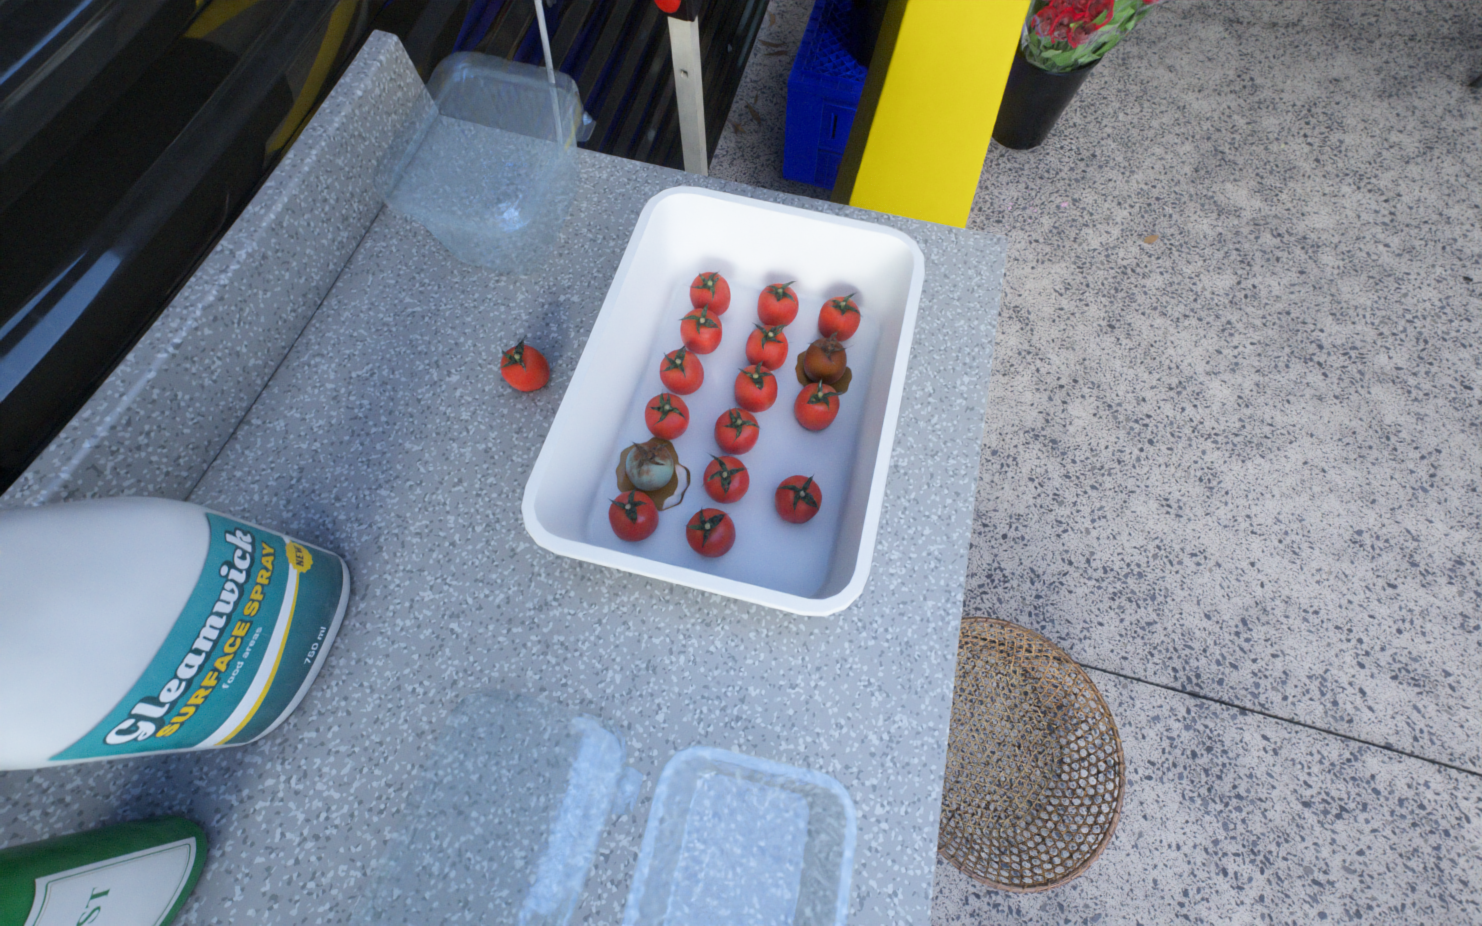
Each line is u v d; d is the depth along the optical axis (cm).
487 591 37.1
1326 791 113.3
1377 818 112.1
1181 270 156.5
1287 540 130.4
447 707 34.6
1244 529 131.1
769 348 40.5
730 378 42.8
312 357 42.8
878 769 34.0
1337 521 132.3
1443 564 129.5
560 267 46.3
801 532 38.7
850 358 43.7
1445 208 164.4
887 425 34.2
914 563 38.4
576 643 36.0
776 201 49.3
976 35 81.3
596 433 37.5
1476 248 159.7
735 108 174.8
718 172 165.7
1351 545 130.4
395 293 45.0
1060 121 175.5
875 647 36.4
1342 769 114.7
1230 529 131.0
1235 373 145.5
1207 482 134.9
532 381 40.5
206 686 28.5
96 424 34.0
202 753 33.7
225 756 33.7
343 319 44.0
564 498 35.1
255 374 40.9
